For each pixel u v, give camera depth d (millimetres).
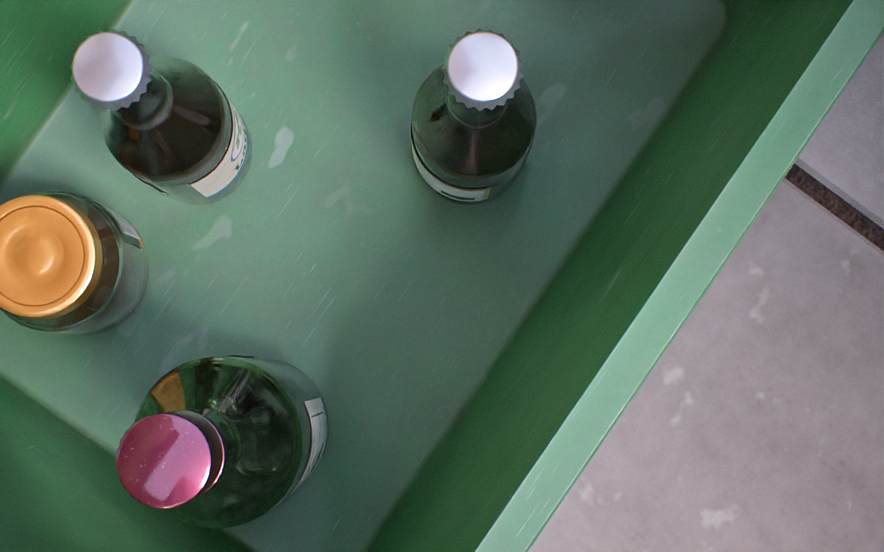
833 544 811
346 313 811
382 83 817
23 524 625
